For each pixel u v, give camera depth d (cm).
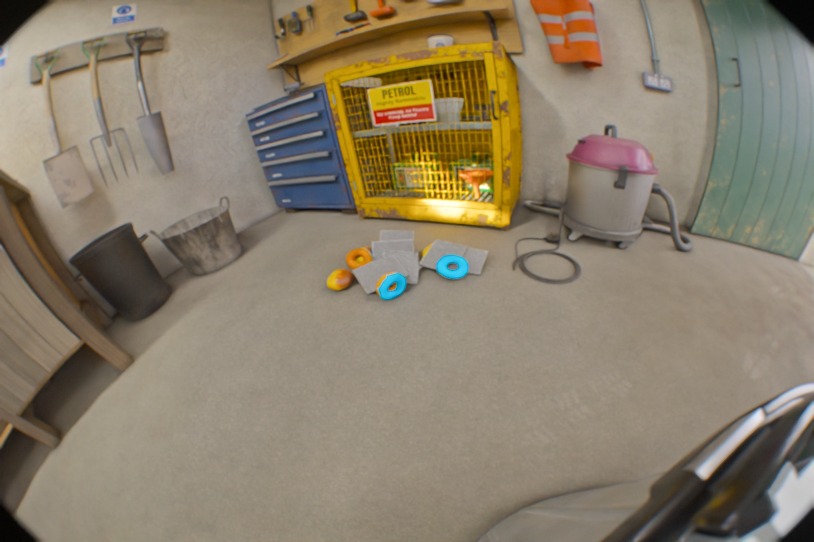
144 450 34.7
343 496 32.5
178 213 114.6
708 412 29.7
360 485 34.7
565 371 51.3
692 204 93.5
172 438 40.0
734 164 58.6
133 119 69.2
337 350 65.3
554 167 122.3
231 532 21.4
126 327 79.8
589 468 30.6
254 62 108.8
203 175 120.6
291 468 37.5
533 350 58.1
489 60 62.4
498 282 82.0
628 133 89.6
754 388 27.0
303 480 35.3
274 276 100.6
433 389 52.9
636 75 64.5
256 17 83.4
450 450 40.1
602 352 53.3
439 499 31.2
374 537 24.6
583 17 44.7
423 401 50.6
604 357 51.9
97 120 52.0
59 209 53.2
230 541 19.2
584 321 62.9
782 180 42.4
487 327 66.6
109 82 44.3
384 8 73.9
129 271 74.0
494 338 63.2
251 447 41.2
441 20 73.7
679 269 73.8
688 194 91.7
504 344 61.1
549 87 91.4
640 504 6.6
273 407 50.8
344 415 48.9
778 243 61.8
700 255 78.9
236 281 101.1
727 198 71.6
